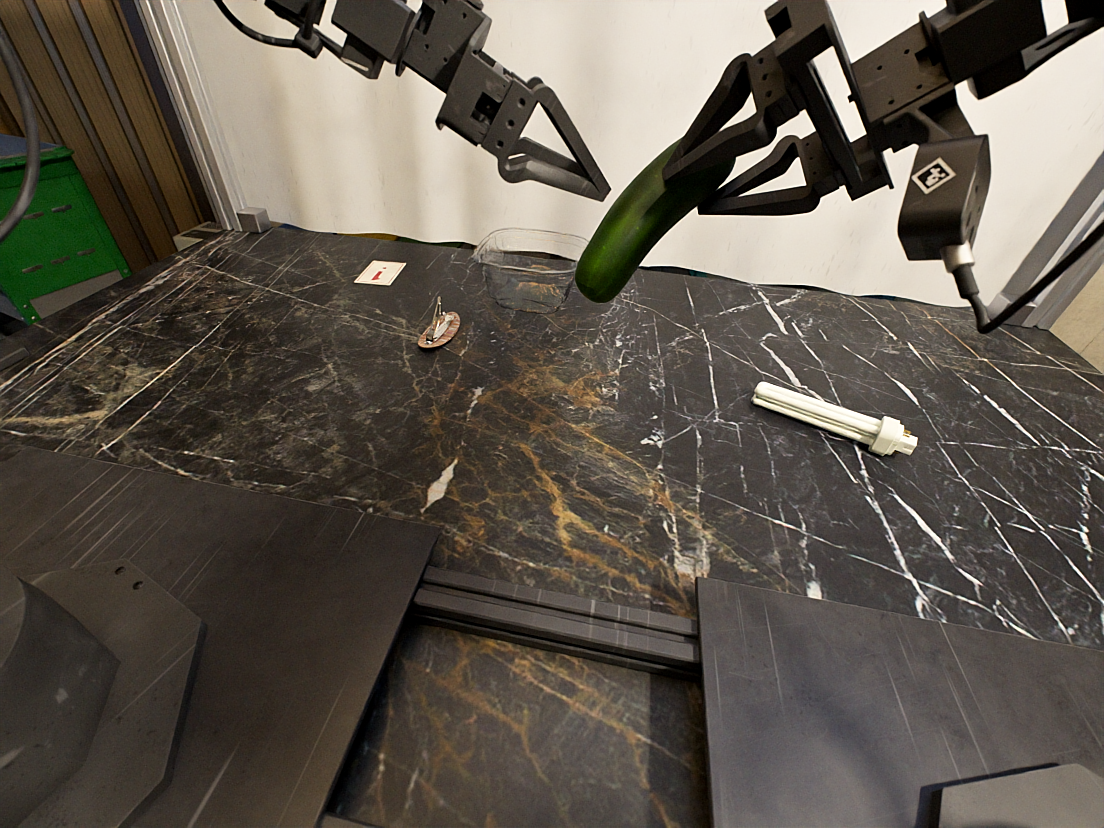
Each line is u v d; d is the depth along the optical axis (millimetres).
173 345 601
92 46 1724
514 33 676
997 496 462
